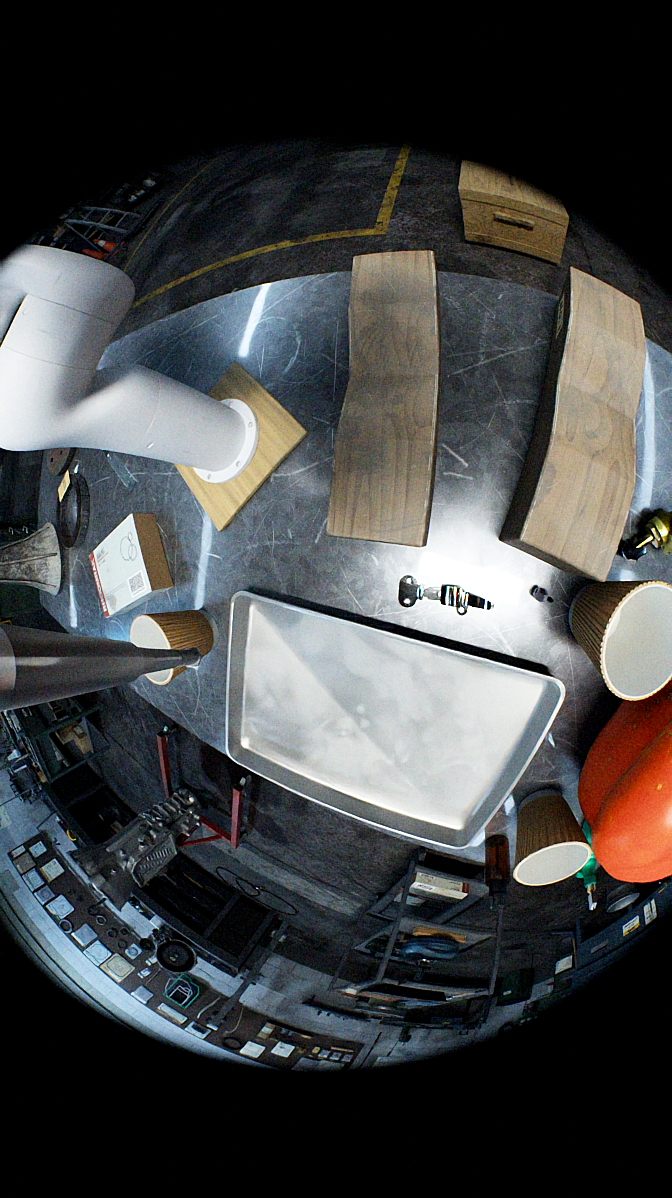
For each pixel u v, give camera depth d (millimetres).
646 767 128
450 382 263
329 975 1973
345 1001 1549
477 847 351
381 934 1025
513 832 324
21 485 2903
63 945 1072
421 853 1279
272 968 1989
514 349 222
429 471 219
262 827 1882
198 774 2036
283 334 320
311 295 290
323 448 336
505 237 494
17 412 118
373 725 380
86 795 2914
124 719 2374
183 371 395
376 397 232
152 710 2095
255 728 467
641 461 190
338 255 905
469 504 287
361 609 358
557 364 172
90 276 79
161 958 1400
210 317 355
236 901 2319
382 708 370
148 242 1309
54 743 3768
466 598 294
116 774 2918
